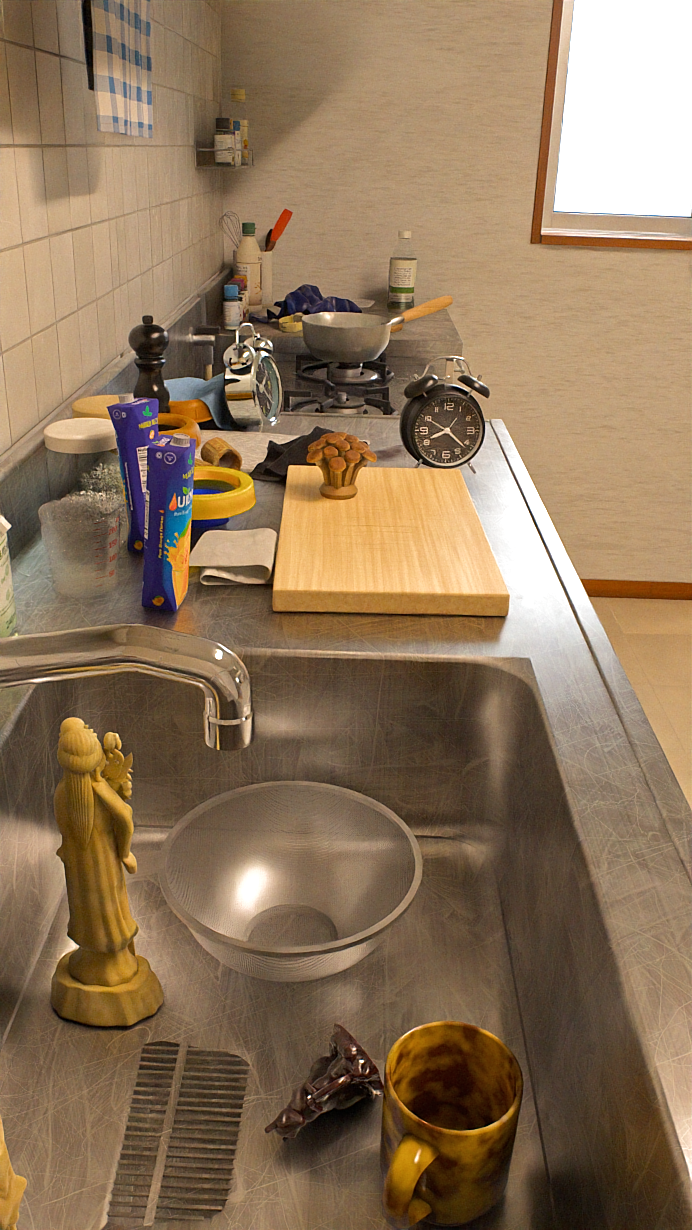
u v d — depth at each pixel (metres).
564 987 0.660
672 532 3.089
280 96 2.600
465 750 0.918
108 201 1.486
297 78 2.581
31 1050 0.724
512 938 0.819
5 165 1.051
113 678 0.898
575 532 3.097
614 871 0.626
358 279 2.794
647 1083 0.487
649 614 3.072
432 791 0.938
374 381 2.084
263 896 0.866
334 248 2.760
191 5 2.096
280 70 2.574
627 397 2.915
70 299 1.312
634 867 0.630
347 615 0.957
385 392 1.887
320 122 2.625
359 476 1.275
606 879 0.619
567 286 2.787
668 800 0.691
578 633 0.935
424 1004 0.776
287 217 2.642
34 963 0.788
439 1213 0.598
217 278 2.537
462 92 2.586
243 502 1.147
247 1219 0.614
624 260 2.753
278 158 2.665
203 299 2.295
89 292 1.404
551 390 2.912
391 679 0.893
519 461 1.433
